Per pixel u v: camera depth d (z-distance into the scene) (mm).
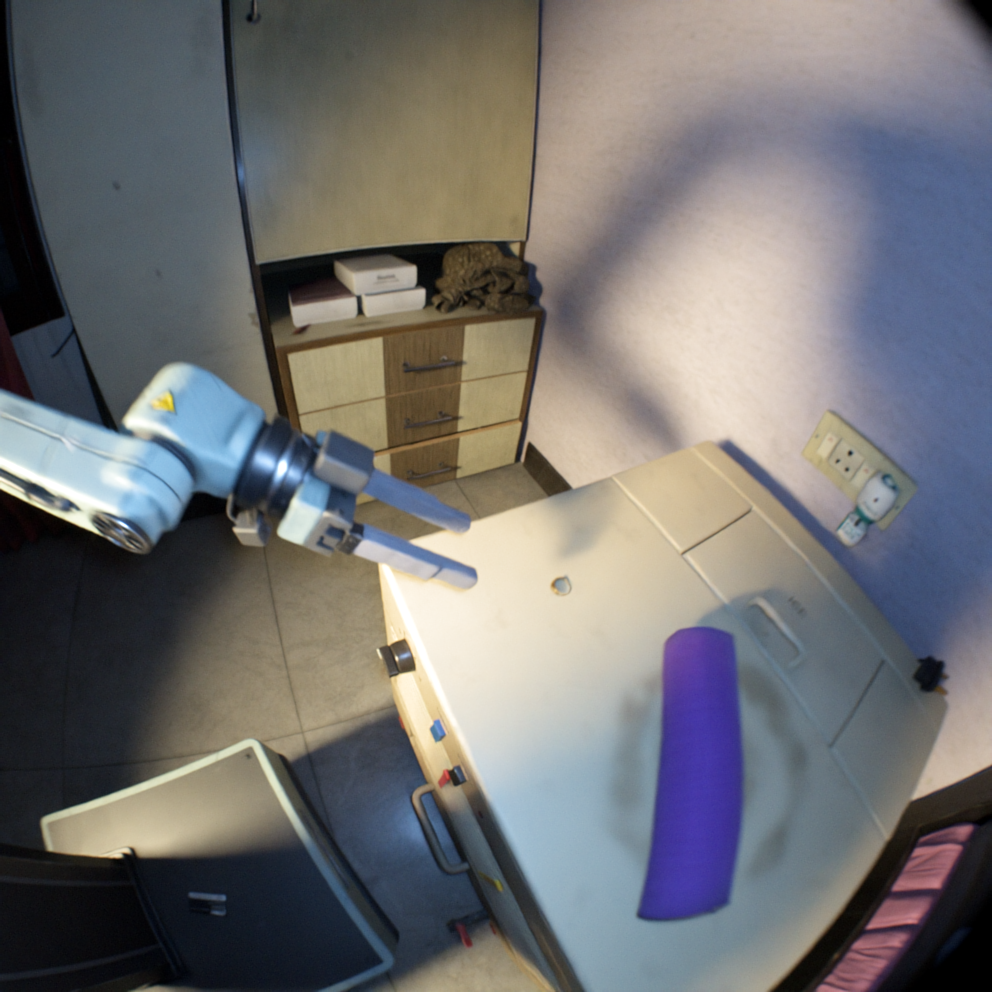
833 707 224
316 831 455
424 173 792
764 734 227
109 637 849
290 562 1057
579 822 209
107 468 197
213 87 530
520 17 570
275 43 509
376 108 663
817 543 373
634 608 341
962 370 197
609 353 853
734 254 490
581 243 821
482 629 336
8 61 358
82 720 673
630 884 166
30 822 453
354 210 802
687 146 478
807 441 456
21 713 644
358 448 279
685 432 703
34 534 1029
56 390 932
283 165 688
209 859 364
